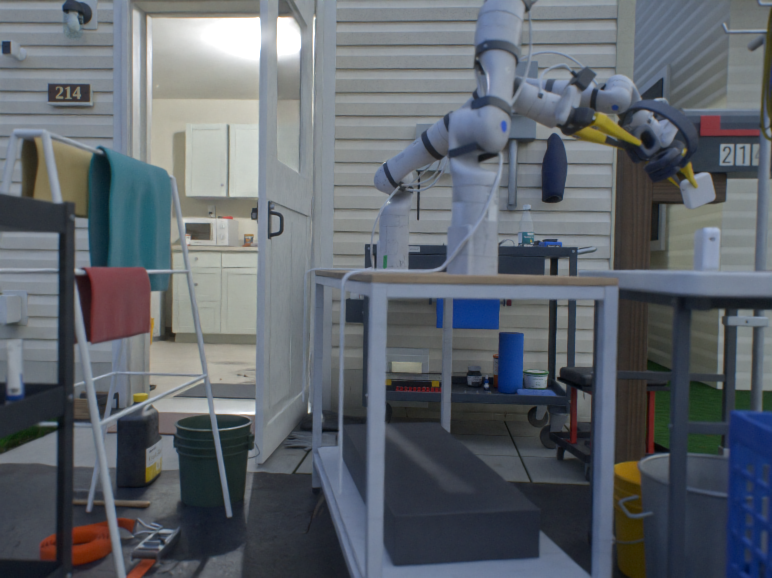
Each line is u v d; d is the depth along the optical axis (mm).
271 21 2592
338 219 3501
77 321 1386
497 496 1516
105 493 1390
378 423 1224
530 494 2334
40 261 3619
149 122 3739
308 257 3420
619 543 1756
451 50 3446
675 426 1263
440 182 3460
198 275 6592
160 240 1912
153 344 6503
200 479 2153
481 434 3168
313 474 2291
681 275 1167
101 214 1675
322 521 2052
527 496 2312
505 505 1459
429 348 3499
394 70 3473
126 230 1700
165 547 1782
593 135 1727
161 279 1917
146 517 2065
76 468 2547
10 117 3620
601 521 1308
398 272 1364
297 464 2641
